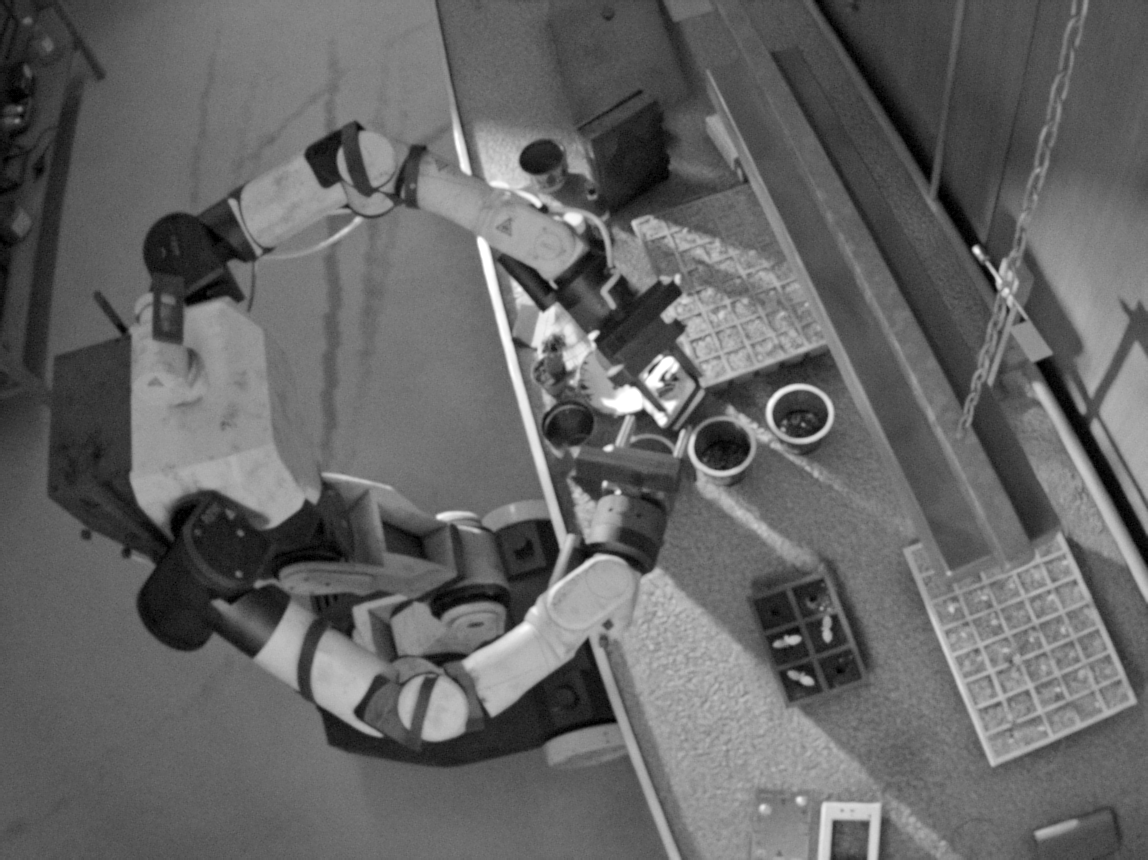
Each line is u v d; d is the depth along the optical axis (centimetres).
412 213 283.6
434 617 156.6
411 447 239.7
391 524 148.5
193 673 201.6
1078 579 132.4
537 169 184.4
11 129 282.0
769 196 108.1
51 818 180.2
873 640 133.9
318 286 269.5
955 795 119.6
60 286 272.7
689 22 209.3
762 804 119.9
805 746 125.1
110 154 306.9
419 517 149.5
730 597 138.6
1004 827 116.1
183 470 93.4
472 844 181.2
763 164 110.7
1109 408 142.9
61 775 185.3
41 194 267.8
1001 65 144.5
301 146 302.2
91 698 196.0
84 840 177.5
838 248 103.7
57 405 96.6
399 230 280.1
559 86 199.5
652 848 181.8
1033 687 123.7
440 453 238.7
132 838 177.7
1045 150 57.1
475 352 255.6
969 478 85.7
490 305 264.1
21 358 231.2
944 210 169.0
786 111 111.8
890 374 95.0
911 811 118.6
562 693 180.1
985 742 119.4
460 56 206.6
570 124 193.2
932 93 173.4
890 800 119.7
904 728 125.9
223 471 94.6
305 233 281.0
